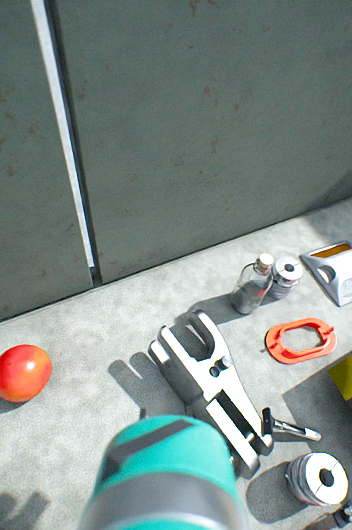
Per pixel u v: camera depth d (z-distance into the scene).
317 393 0.377
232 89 0.290
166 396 0.356
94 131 0.258
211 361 0.339
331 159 0.468
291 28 0.271
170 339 0.330
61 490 0.296
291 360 0.394
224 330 0.412
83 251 0.362
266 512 0.303
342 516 0.305
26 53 0.197
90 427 0.329
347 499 0.317
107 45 0.215
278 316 0.434
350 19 0.294
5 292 0.351
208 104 0.290
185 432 0.172
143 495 0.121
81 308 0.408
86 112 0.243
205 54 0.252
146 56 0.232
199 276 0.458
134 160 0.299
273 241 0.516
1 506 0.285
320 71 0.325
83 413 0.336
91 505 0.132
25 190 0.268
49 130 0.239
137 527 0.110
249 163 0.384
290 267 0.429
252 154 0.374
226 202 0.423
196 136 0.313
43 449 0.313
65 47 0.204
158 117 0.276
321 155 0.446
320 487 0.277
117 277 0.435
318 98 0.354
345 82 0.355
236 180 0.397
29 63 0.201
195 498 0.122
